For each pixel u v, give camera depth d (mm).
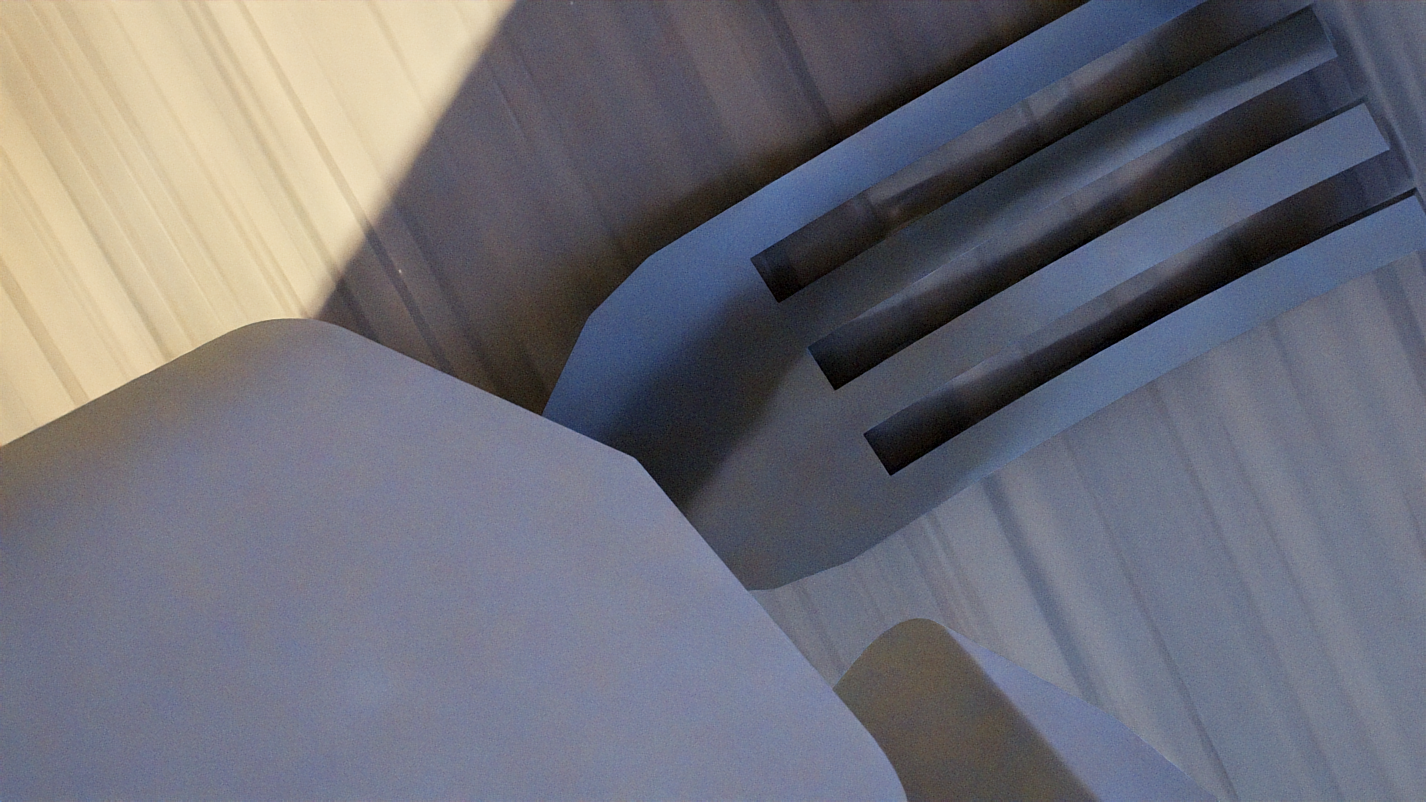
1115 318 108
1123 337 107
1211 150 103
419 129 111
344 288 116
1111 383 108
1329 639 113
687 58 107
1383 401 107
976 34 103
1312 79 101
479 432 60
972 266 108
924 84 105
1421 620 111
